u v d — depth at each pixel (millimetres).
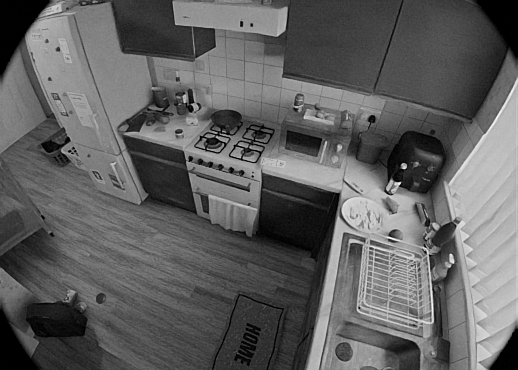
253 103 2029
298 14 1223
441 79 1192
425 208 1430
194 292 1961
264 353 1676
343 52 1281
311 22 1230
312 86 1774
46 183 2670
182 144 1803
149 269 2067
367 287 1107
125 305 1841
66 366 1477
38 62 1566
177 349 1662
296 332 1796
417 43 1125
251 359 1644
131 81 1929
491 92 1123
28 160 2932
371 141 1649
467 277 987
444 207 1369
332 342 957
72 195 2572
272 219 2064
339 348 1078
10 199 2462
